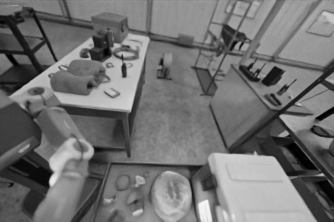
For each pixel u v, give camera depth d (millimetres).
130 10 4305
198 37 4967
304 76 5093
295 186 1026
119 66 1277
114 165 708
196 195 629
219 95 2194
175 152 1710
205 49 5270
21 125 461
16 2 4083
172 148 1745
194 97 2684
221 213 410
